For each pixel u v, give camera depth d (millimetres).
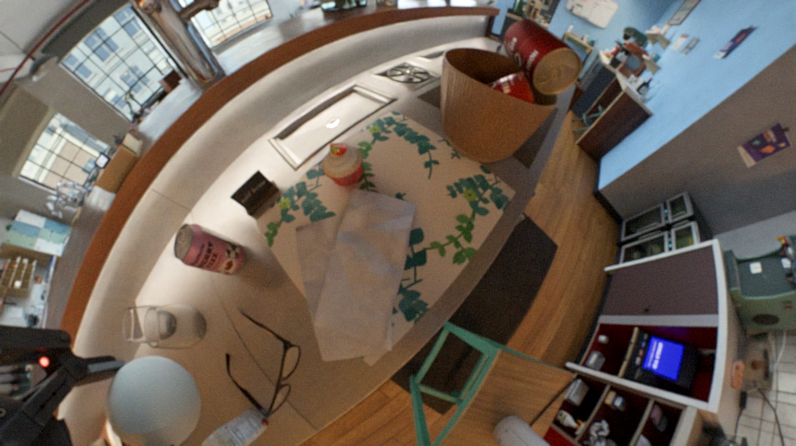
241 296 253
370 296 241
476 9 448
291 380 209
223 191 329
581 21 1392
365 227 272
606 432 319
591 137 1340
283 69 296
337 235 273
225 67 238
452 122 265
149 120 230
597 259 1100
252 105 304
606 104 1298
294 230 290
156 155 173
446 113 265
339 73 413
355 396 204
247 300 251
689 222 397
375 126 363
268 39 281
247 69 225
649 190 752
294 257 274
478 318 1032
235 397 186
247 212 292
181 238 165
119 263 170
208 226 300
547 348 914
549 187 1342
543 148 349
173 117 184
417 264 268
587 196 1314
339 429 782
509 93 196
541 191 1327
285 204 307
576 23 1493
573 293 1029
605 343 756
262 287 259
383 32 380
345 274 251
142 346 256
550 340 932
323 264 267
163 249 279
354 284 248
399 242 252
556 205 1282
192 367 194
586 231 1192
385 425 801
